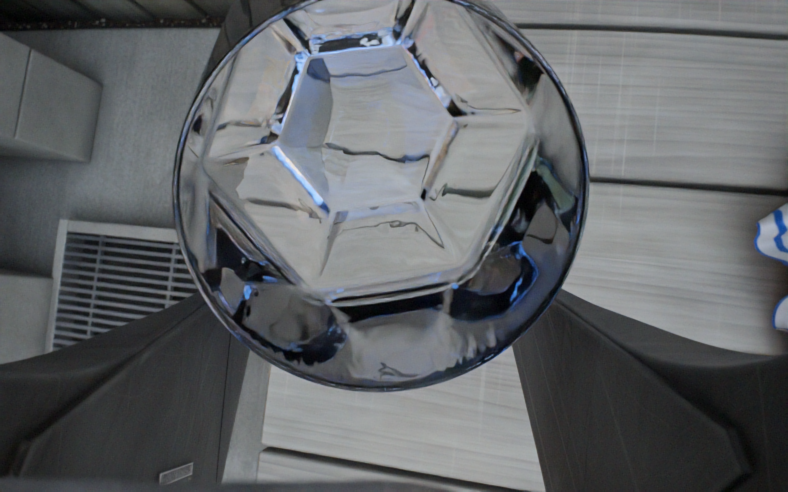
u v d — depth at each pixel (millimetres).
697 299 321
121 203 1035
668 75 334
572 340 104
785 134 319
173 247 953
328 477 352
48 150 963
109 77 1064
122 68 1060
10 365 73
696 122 329
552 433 118
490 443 336
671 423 71
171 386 95
